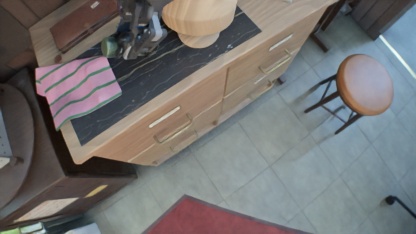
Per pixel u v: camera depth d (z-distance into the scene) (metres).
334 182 1.225
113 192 1.126
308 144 1.301
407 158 1.248
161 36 0.284
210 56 0.498
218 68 0.491
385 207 1.159
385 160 1.251
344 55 1.492
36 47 0.523
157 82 0.480
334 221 1.153
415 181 1.198
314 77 1.438
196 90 0.550
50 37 0.531
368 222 1.138
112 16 0.531
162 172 1.267
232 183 1.242
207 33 0.432
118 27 0.352
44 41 0.528
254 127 1.341
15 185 0.477
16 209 0.504
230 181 1.246
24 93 0.612
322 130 1.326
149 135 0.618
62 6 0.565
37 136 0.568
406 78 1.432
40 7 0.528
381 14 1.354
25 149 0.507
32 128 0.527
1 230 0.556
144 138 0.613
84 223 1.169
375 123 1.330
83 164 0.689
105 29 0.531
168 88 0.476
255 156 1.287
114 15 0.533
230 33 0.516
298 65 1.467
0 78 0.606
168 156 1.197
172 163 1.283
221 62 0.494
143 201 1.215
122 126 0.453
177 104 0.550
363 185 1.210
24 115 0.536
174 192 1.231
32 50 0.620
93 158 0.794
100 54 0.506
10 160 0.462
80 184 0.674
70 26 0.512
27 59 0.630
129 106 0.465
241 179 1.248
